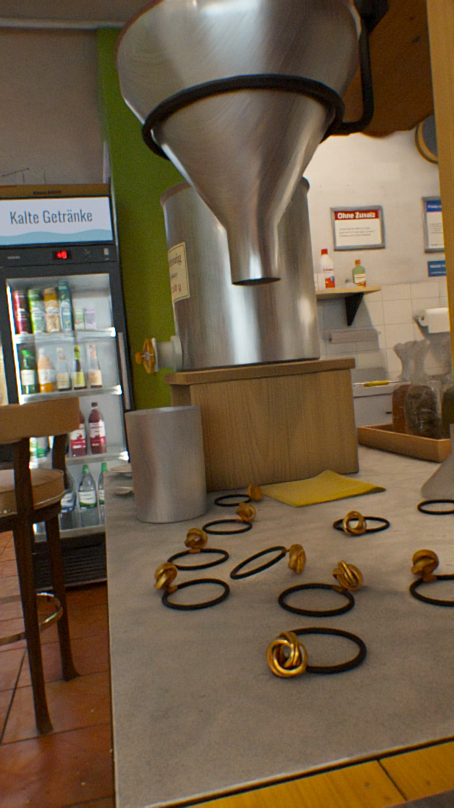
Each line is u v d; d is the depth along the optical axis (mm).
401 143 3678
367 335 3551
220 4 475
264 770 288
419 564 503
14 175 5479
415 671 365
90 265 2921
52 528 2065
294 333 1007
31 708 1945
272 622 453
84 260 2926
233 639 431
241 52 491
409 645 398
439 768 279
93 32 3354
